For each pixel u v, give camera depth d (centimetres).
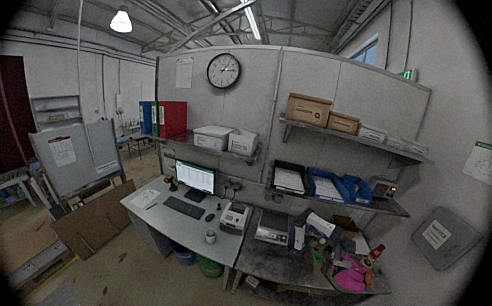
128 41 342.3
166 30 352.6
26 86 112.9
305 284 59.7
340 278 59.2
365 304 55.5
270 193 118.4
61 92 198.6
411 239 47.5
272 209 127.7
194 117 120.6
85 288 63.7
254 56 86.7
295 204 117.0
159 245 116.1
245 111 104.2
